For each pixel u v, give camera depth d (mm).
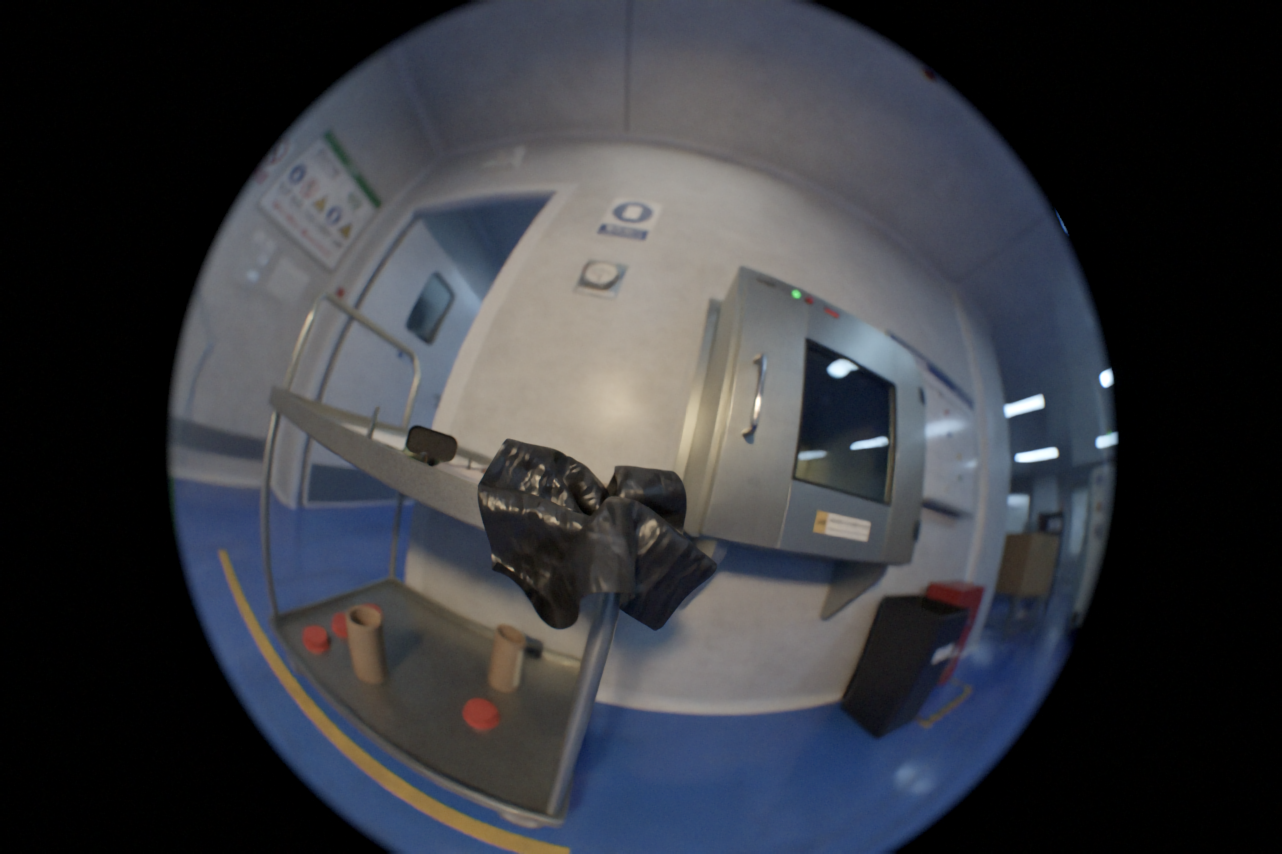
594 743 489
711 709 713
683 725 623
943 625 422
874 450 784
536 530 215
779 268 978
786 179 1124
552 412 850
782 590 800
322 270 734
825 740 469
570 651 746
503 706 431
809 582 806
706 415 731
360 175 558
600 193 1008
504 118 883
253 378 454
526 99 751
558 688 573
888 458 609
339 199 536
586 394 862
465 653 565
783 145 900
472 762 232
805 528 545
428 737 235
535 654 698
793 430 574
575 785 320
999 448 905
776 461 563
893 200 849
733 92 634
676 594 237
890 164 616
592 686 217
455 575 760
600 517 200
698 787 351
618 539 190
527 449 281
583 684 217
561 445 837
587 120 985
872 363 616
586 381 867
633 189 1020
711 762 450
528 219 2016
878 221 1083
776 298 623
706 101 747
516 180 1025
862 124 473
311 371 827
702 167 1084
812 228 1048
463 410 838
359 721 149
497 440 830
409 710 273
